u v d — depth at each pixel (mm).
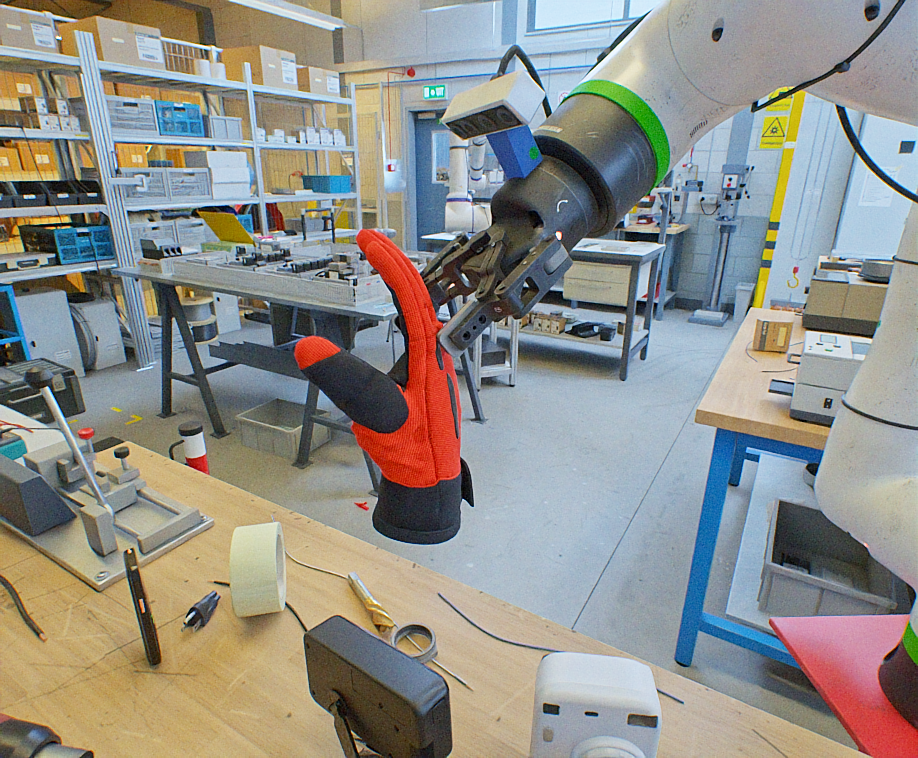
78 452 762
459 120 413
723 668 1693
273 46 7865
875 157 4399
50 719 551
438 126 7093
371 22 6973
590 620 1867
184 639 645
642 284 4085
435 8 4019
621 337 4138
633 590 2003
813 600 1551
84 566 743
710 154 5498
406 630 649
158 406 3494
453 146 3446
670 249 5330
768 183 5338
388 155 7426
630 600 1956
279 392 3728
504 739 536
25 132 3313
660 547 2232
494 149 423
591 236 472
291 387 3815
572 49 5382
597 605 1932
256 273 2553
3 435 1035
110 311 4105
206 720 551
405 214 7566
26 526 803
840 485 746
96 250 3810
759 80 375
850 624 791
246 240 3408
